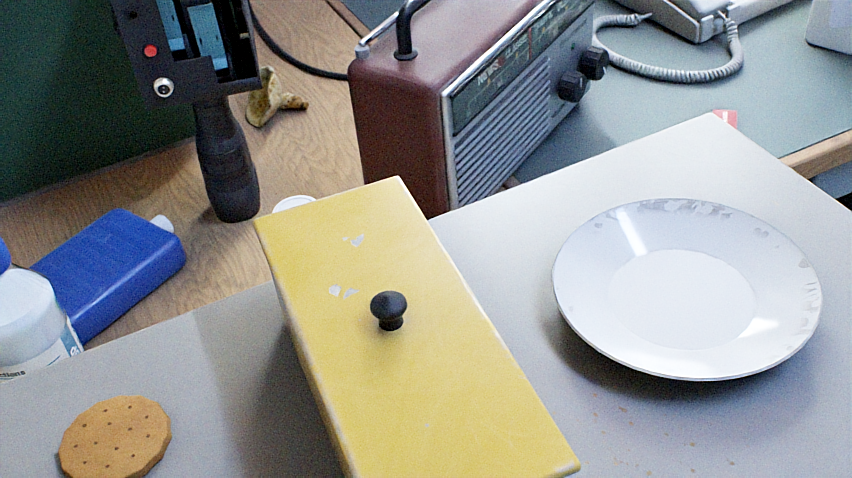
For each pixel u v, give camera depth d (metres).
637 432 0.463
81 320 0.751
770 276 0.522
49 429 0.498
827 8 0.984
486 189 0.832
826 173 0.933
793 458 0.444
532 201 0.606
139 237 0.813
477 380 0.404
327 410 0.401
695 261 0.544
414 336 0.427
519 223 0.591
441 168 0.764
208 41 0.746
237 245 0.847
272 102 0.968
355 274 0.462
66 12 0.845
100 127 0.923
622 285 0.534
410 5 0.729
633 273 0.541
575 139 0.924
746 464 0.444
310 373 0.456
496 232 0.586
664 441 0.458
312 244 0.482
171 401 0.505
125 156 0.954
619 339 0.496
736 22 1.047
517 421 0.386
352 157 0.934
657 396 0.479
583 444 0.461
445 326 0.430
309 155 0.944
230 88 0.768
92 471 0.466
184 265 0.833
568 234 0.579
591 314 0.511
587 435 0.464
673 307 0.518
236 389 0.507
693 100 0.957
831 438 0.451
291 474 0.463
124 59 0.895
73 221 0.896
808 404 0.467
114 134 0.935
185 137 0.974
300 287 0.459
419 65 0.738
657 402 0.476
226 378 0.514
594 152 0.905
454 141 0.754
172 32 0.735
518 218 0.594
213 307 0.557
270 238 0.489
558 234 0.579
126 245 0.807
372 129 0.777
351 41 1.113
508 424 0.385
